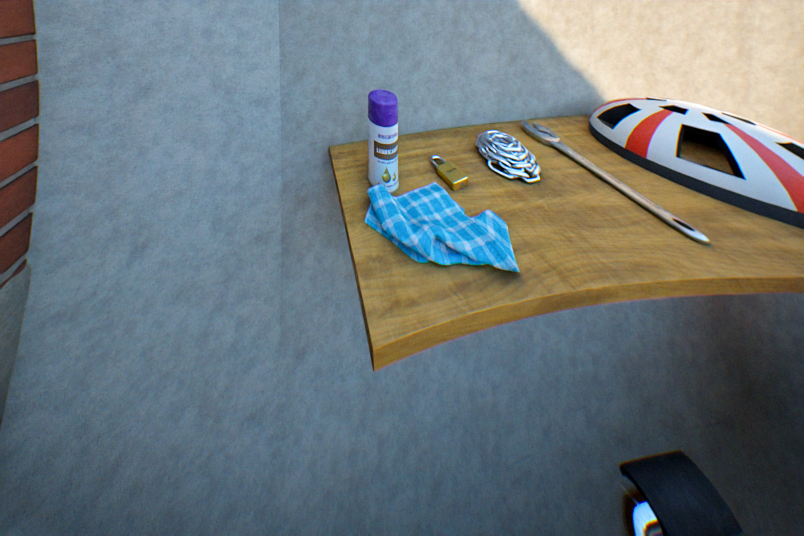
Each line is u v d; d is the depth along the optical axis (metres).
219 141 0.424
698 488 0.404
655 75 0.660
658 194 0.405
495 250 0.283
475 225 0.311
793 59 0.736
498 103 0.564
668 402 0.684
